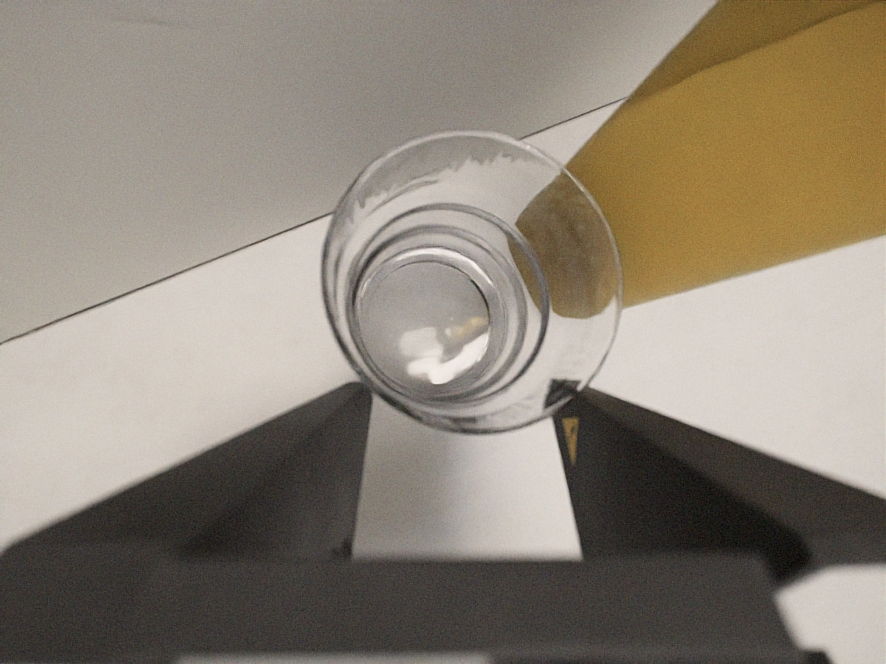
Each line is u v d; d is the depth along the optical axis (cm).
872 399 25.2
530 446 21.0
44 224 12.0
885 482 24.7
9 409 17.2
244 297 19.4
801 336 24.8
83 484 17.4
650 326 23.0
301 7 9.4
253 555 5.4
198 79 9.9
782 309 24.8
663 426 8.0
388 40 11.5
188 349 18.7
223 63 9.8
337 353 19.8
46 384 17.5
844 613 23.2
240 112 11.5
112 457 17.7
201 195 14.2
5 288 14.0
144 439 18.0
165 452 18.0
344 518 10.1
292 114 12.5
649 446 7.1
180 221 15.1
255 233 18.8
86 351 17.9
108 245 14.5
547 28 14.4
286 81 11.2
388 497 19.5
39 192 10.9
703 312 23.8
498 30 13.3
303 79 11.4
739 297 24.3
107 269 15.9
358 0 9.9
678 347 23.2
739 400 23.5
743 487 5.2
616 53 18.6
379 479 19.5
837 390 24.8
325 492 8.6
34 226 11.9
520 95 18.1
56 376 17.6
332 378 19.7
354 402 11.4
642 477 7.4
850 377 25.1
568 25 14.9
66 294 16.2
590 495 10.1
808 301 25.2
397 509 19.5
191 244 17.1
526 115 20.4
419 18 11.3
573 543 20.9
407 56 12.5
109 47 8.3
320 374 19.6
